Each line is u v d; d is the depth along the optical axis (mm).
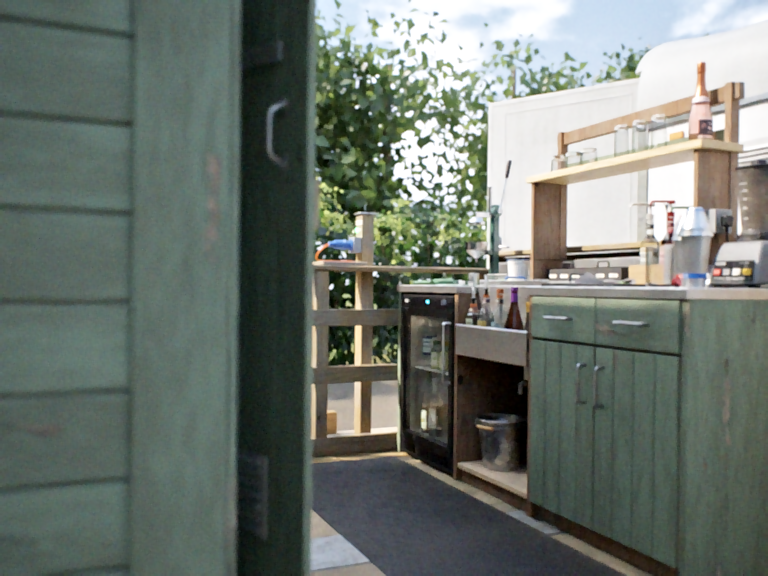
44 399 960
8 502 945
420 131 24677
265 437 1443
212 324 1035
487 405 3478
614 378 2435
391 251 12022
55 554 968
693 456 2176
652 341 2281
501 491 3113
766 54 3291
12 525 947
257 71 1465
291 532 1382
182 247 1017
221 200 1038
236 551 1516
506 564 2378
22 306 949
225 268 1041
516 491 2978
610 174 3280
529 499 2866
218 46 1033
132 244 998
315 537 2633
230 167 1044
